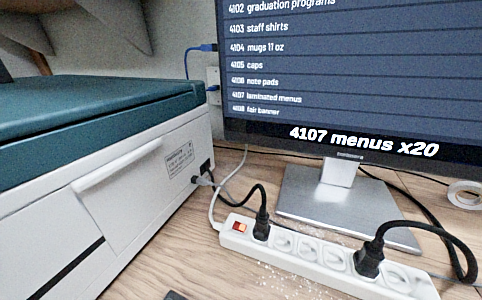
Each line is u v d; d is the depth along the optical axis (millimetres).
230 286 238
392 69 243
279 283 241
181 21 512
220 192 403
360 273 217
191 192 387
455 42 211
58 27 693
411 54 229
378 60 244
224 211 354
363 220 319
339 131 305
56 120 158
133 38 522
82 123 177
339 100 283
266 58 293
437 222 320
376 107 270
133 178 242
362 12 228
